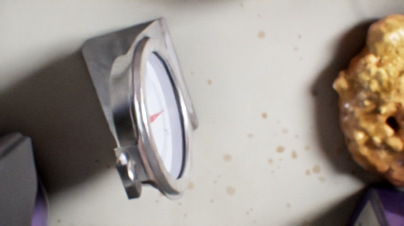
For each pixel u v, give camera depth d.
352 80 0.401
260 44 0.405
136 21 0.397
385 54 0.393
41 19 0.394
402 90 0.391
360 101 0.402
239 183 0.432
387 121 0.411
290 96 0.415
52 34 0.397
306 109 0.418
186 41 0.402
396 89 0.391
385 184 0.437
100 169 0.424
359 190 0.437
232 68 0.408
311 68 0.411
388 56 0.394
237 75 0.410
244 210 0.438
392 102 0.395
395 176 0.419
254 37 0.403
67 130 0.416
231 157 0.426
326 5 0.399
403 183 0.422
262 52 0.406
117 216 0.435
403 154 0.409
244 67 0.409
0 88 0.406
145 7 0.395
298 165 0.430
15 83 0.405
